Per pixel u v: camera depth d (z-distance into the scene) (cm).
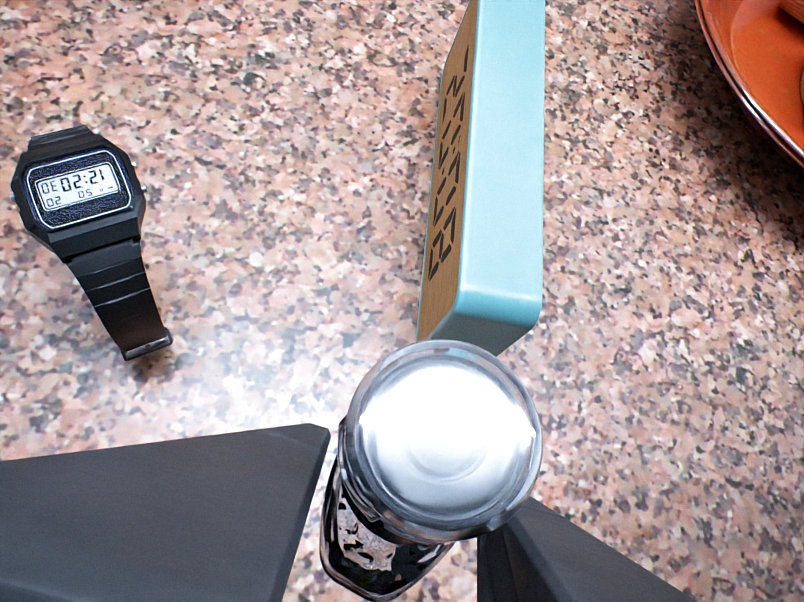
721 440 27.3
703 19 31.3
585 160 31.7
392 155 29.3
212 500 5.4
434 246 25.5
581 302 28.4
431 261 25.6
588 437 26.0
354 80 30.5
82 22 28.4
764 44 35.8
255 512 5.4
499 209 21.7
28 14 27.9
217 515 5.1
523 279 20.9
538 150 23.1
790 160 31.4
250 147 27.8
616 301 28.9
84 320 23.4
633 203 31.3
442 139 28.1
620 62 35.0
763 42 35.8
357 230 27.4
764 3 37.3
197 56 29.0
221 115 28.1
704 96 35.4
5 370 22.2
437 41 32.6
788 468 27.5
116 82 27.6
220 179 26.9
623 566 7.1
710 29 30.8
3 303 23.0
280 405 23.8
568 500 24.8
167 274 24.8
